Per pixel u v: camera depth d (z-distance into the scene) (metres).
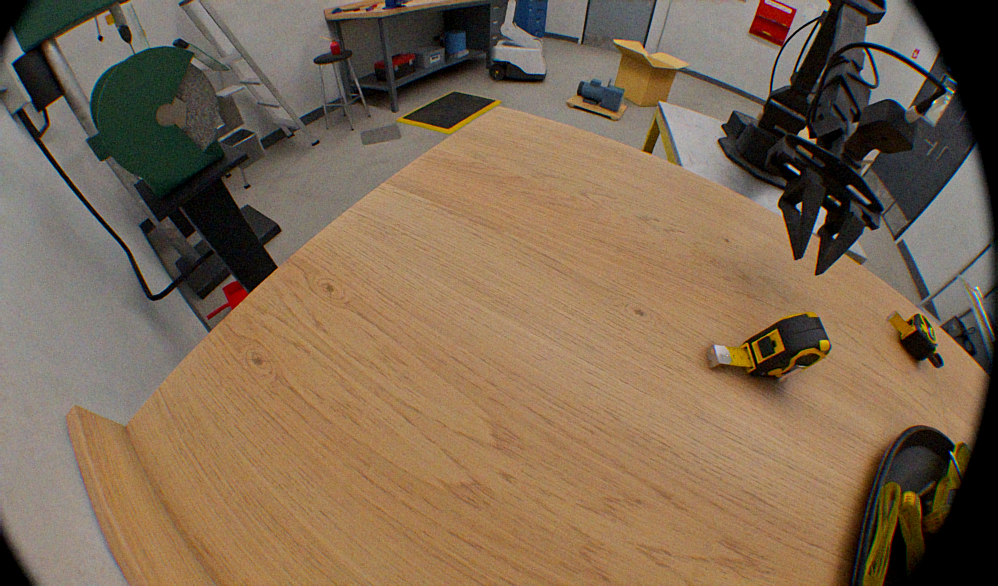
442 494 0.190
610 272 0.305
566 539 0.170
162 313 0.703
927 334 0.194
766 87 3.511
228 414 0.215
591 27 4.539
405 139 2.279
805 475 0.170
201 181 0.520
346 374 0.242
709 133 0.623
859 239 1.742
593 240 0.332
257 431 0.209
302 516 0.175
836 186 0.201
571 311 0.277
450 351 0.255
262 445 0.203
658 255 0.320
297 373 0.241
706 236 0.342
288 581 0.147
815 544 0.134
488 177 0.402
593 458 0.202
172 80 0.340
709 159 0.536
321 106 2.605
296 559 0.157
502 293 0.290
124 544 0.101
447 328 0.268
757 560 0.140
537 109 2.654
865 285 0.295
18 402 0.101
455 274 0.303
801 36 2.631
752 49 3.268
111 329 0.342
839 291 0.288
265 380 0.235
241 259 0.765
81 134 1.064
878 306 0.271
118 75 0.263
